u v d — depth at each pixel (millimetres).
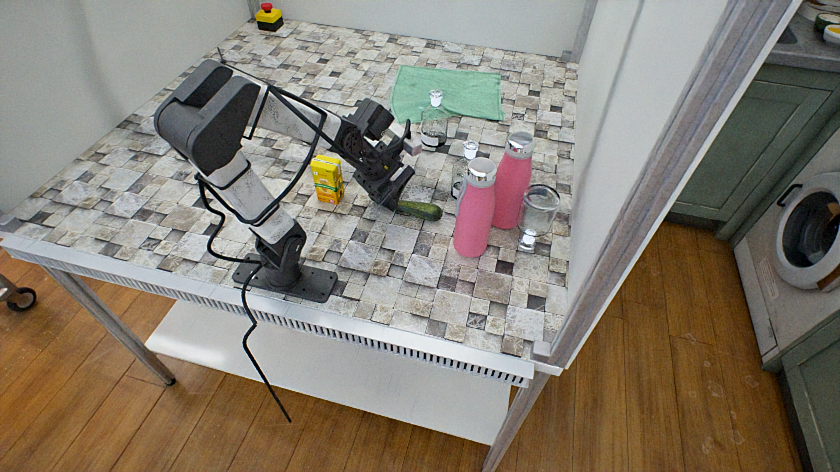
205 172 566
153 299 1823
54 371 1611
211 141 537
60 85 1021
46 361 1635
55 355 1652
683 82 479
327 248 921
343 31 1597
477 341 786
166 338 1459
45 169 1027
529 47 1502
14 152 955
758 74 1547
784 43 1594
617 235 503
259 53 1474
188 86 556
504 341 787
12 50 912
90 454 1429
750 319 1819
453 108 1253
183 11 1332
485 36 1513
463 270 890
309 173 1077
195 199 1009
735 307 1857
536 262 908
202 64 567
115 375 1605
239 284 856
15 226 932
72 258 893
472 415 1313
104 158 1098
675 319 1812
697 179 1919
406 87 1348
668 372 1658
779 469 1443
